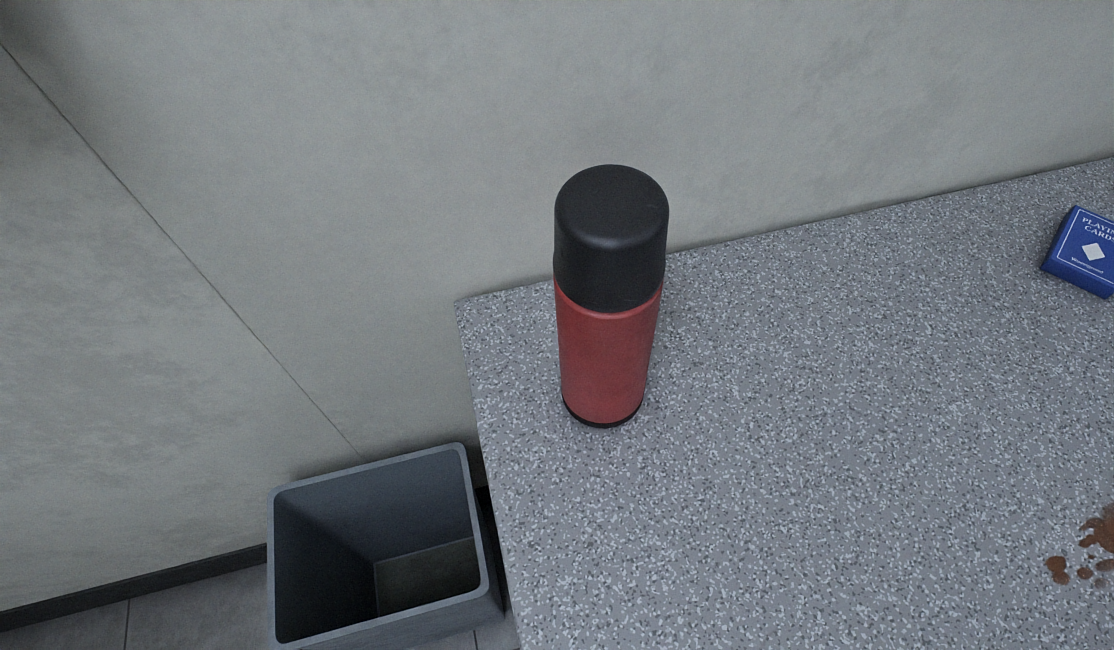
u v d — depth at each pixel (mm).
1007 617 500
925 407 593
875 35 531
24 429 678
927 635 493
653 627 497
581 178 387
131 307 569
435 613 866
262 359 685
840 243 696
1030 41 586
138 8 369
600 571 518
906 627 496
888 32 532
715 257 686
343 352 714
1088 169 753
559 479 559
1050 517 540
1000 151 722
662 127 555
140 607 1186
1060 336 633
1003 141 708
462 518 1152
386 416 868
